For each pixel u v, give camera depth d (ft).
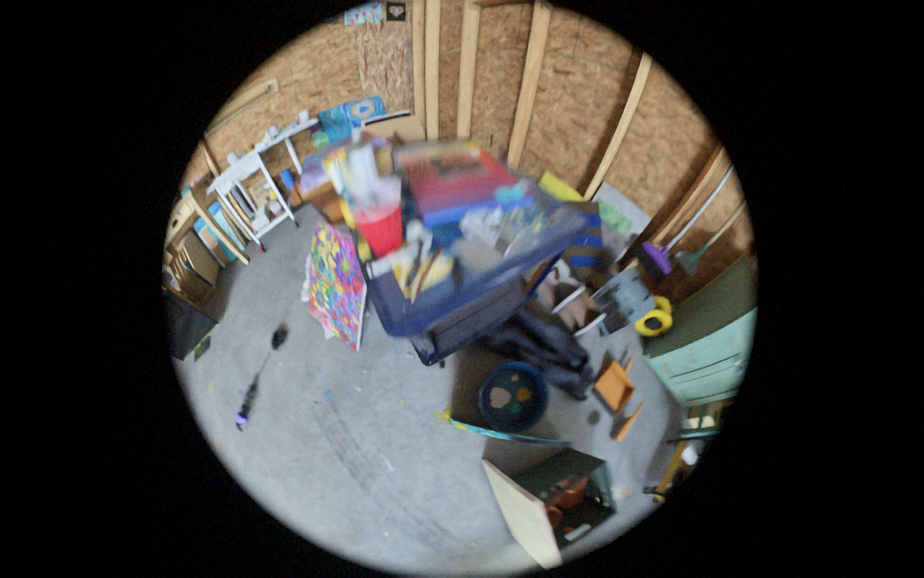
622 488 1.149
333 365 2.336
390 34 2.001
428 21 1.711
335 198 1.919
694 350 1.336
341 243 2.135
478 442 1.943
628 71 0.885
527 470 1.665
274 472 1.043
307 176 1.746
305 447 1.537
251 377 1.876
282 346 2.338
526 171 4.358
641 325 2.568
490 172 1.608
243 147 1.966
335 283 2.302
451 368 2.487
